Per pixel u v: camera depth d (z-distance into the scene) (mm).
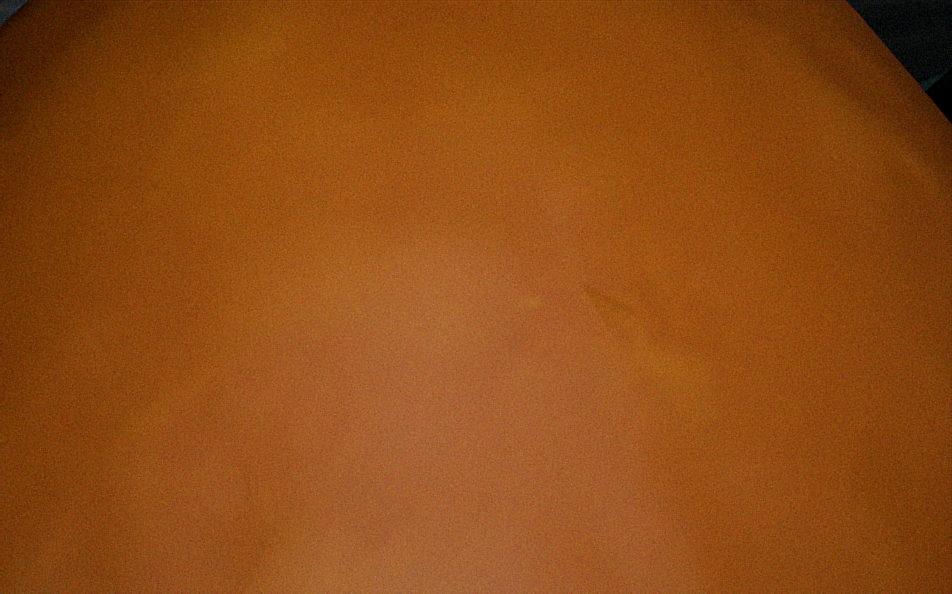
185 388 89
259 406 88
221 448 88
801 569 90
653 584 87
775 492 90
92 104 95
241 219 90
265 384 88
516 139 91
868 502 92
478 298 89
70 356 91
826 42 102
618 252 91
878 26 485
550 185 91
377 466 87
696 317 91
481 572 86
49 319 92
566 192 91
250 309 89
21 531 89
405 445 87
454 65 93
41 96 97
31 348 92
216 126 92
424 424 87
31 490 90
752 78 97
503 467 87
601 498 88
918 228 99
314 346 88
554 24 95
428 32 93
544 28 94
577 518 87
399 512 86
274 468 87
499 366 88
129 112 94
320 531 86
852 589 91
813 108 98
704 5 99
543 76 93
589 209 91
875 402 94
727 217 93
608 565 87
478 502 87
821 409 92
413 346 88
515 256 89
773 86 98
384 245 89
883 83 103
